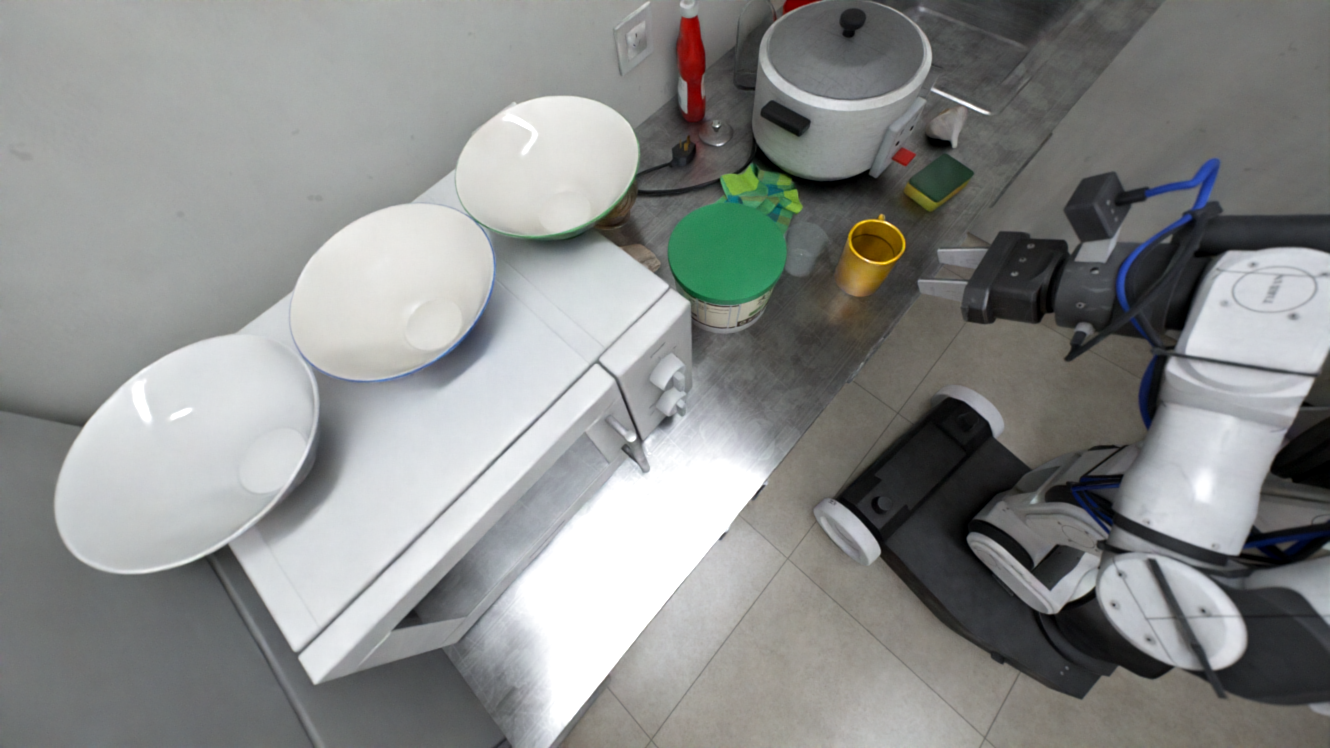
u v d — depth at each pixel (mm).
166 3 443
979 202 866
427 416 486
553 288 537
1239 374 392
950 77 1232
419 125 666
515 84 738
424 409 489
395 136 650
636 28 837
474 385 496
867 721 1305
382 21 562
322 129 582
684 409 636
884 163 849
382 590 424
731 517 680
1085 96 1372
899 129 787
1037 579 1187
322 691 517
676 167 952
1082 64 981
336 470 470
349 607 421
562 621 643
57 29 413
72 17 415
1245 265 395
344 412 494
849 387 1684
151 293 559
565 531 689
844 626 1395
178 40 460
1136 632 412
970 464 1389
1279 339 381
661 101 1020
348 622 416
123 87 454
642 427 669
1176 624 394
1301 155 1202
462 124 712
